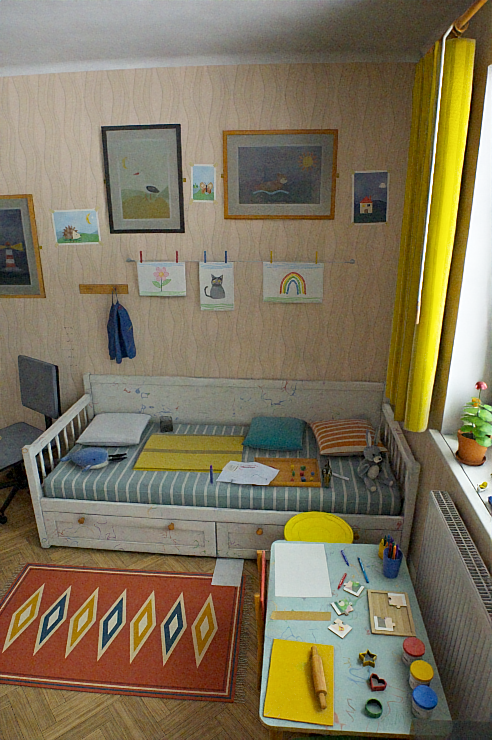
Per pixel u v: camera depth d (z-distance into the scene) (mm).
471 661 1381
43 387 2992
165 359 3116
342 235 2759
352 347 2982
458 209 1903
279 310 2942
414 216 1909
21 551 2610
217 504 2474
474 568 1461
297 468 2634
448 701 1543
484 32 1618
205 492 2460
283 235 2788
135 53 2428
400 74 2451
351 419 2964
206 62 2508
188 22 2011
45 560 2547
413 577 2373
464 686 1420
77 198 2813
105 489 2504
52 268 2972
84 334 3105
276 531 2466
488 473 1755
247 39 2237
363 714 1311
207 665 1952
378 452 2443
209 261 2876
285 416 3128
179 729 1701
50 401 2977
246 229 2794
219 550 2539
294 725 1284
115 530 2565
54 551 2616
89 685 1856
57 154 2735
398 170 2614
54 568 2482
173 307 2993
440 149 1658
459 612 1492
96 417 3044
